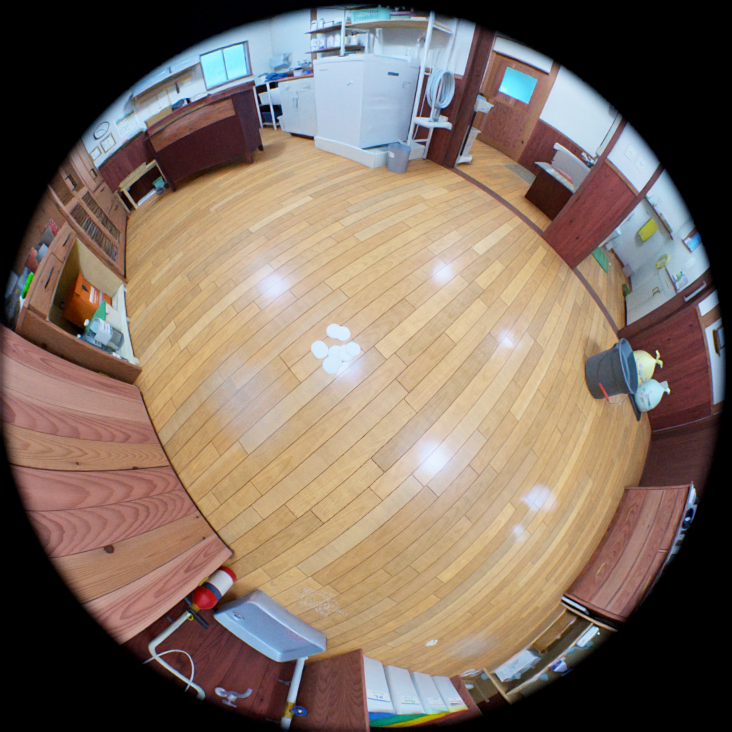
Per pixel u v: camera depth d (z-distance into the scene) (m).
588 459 0.756
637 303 0.880
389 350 0.866
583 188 0.578
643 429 0.798
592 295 1.077
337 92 0.720
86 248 0.444
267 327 0.873
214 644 0.261
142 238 1.079
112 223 0.771
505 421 0.808
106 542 0.158
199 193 1.204
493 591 0.582
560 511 0.686
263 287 0.925
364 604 0.585
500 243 1.088
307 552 0.651
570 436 0.792
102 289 0.748
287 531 0.671
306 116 1.145
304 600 0.578
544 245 1.151
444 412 0.811
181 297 0.908
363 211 1.084
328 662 0.414
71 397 0.277
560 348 0.917
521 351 0.895
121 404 0.554
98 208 0.528
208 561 0.452
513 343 0.903
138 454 0.513
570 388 0.859
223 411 0.777
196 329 0.862
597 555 0.506
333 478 0.736
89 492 0.204
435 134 1.099
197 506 0.662
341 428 0.784
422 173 1.273
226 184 1.215
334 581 0.617
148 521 0.362
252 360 0.835
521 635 0.409
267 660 0.335
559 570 0.569
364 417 0.797
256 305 0.899
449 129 0.951
